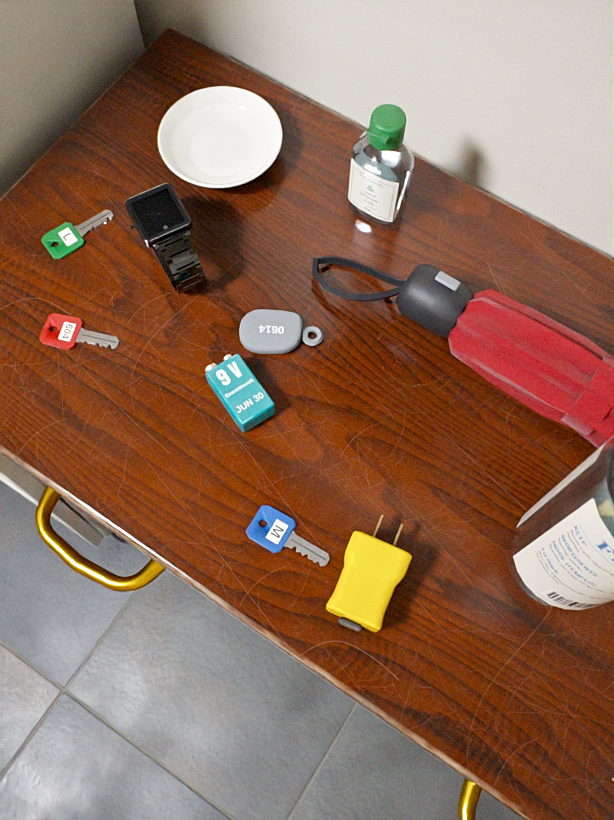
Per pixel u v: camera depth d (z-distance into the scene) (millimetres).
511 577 461
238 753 1210
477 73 507
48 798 1186
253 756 1209
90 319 522
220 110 575
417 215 554
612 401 451
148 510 475
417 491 480
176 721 1227
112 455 487
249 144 570
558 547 372
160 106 588
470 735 429
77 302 527
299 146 575
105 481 481
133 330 519
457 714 433
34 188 561
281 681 1249
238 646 1268
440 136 574
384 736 1220
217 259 540
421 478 483
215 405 500
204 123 575
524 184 564
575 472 361
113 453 488
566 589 398
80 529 1141
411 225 551
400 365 511
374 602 429
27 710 1231
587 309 527
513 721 432
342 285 533
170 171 567
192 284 509
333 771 1201
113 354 513
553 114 498
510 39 471
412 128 585
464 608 454
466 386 506
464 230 549
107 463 485
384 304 527
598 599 395
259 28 593
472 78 512
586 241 575
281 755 1209
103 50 621
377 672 441
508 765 424
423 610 454
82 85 622
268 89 595
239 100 572
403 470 485
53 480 481
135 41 650
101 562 1317
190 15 628
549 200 563
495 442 492
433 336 519
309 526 471
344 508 476
